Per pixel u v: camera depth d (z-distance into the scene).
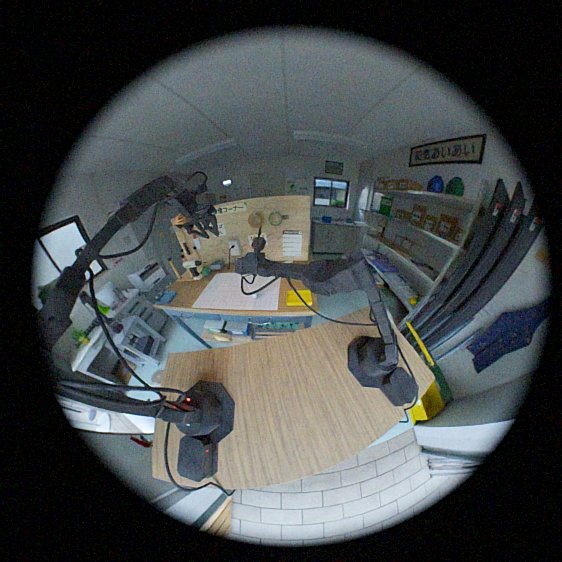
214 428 0.171
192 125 0.470
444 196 0.424
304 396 0.277
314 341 0.427
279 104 0.484
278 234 0.828
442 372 0.609
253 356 0.378
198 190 0.221
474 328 0.395
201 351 0.369
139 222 0.884
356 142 1.044
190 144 0.777
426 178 0.687
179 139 0.583
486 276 0.289
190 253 0.850
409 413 0.499
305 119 0.727
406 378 0.230
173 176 1.372
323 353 0.387
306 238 0.852
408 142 0.624
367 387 0.272
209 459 0.096
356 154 1.496
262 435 0.184
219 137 0.867
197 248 0.825
